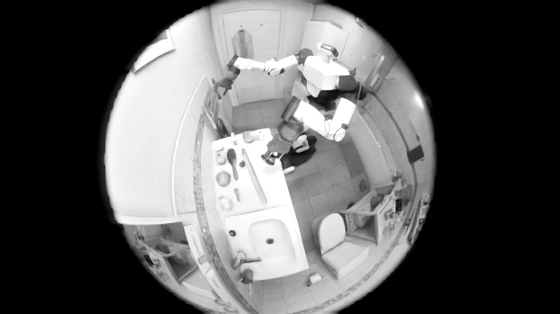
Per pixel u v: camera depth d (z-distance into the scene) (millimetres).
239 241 448
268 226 600
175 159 283
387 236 349
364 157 1531
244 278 299
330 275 411
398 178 732
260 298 265
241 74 1366
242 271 355
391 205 525
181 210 244
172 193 231
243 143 706
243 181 609
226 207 468
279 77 1591
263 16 367
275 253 518
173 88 244
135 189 79
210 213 439
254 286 366
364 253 365
